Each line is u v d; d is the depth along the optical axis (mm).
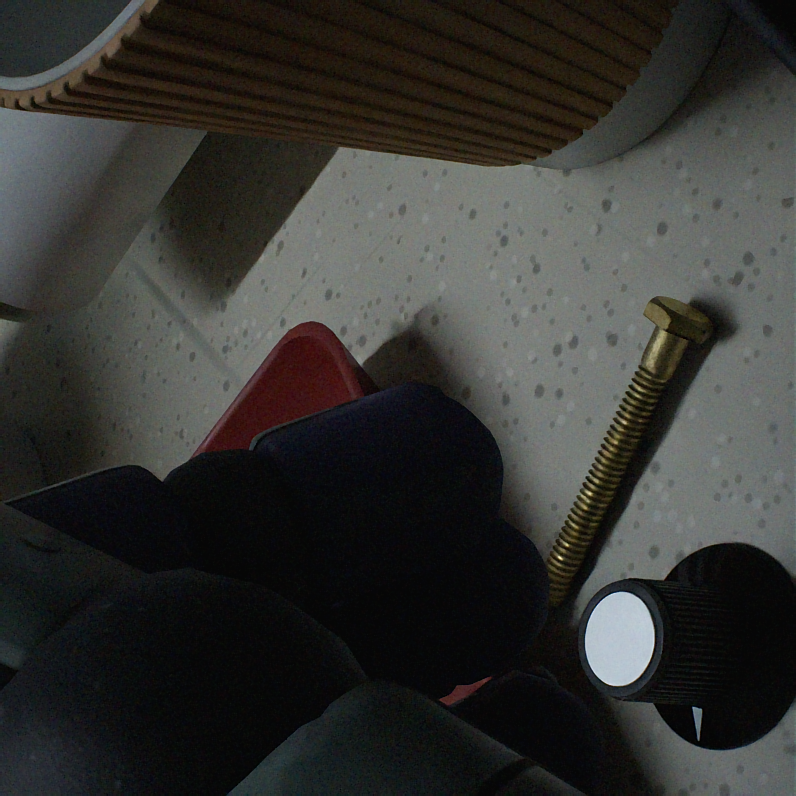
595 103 292
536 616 145
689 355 297
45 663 83
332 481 129
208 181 419
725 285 293
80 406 449
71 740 80
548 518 316
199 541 126
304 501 128
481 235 342
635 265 309
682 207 303
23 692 82
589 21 277
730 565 279
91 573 91
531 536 319
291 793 77
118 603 85
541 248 328
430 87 271
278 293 390
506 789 79
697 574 284
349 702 82
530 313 328
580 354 316
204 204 419
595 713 300
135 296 436
